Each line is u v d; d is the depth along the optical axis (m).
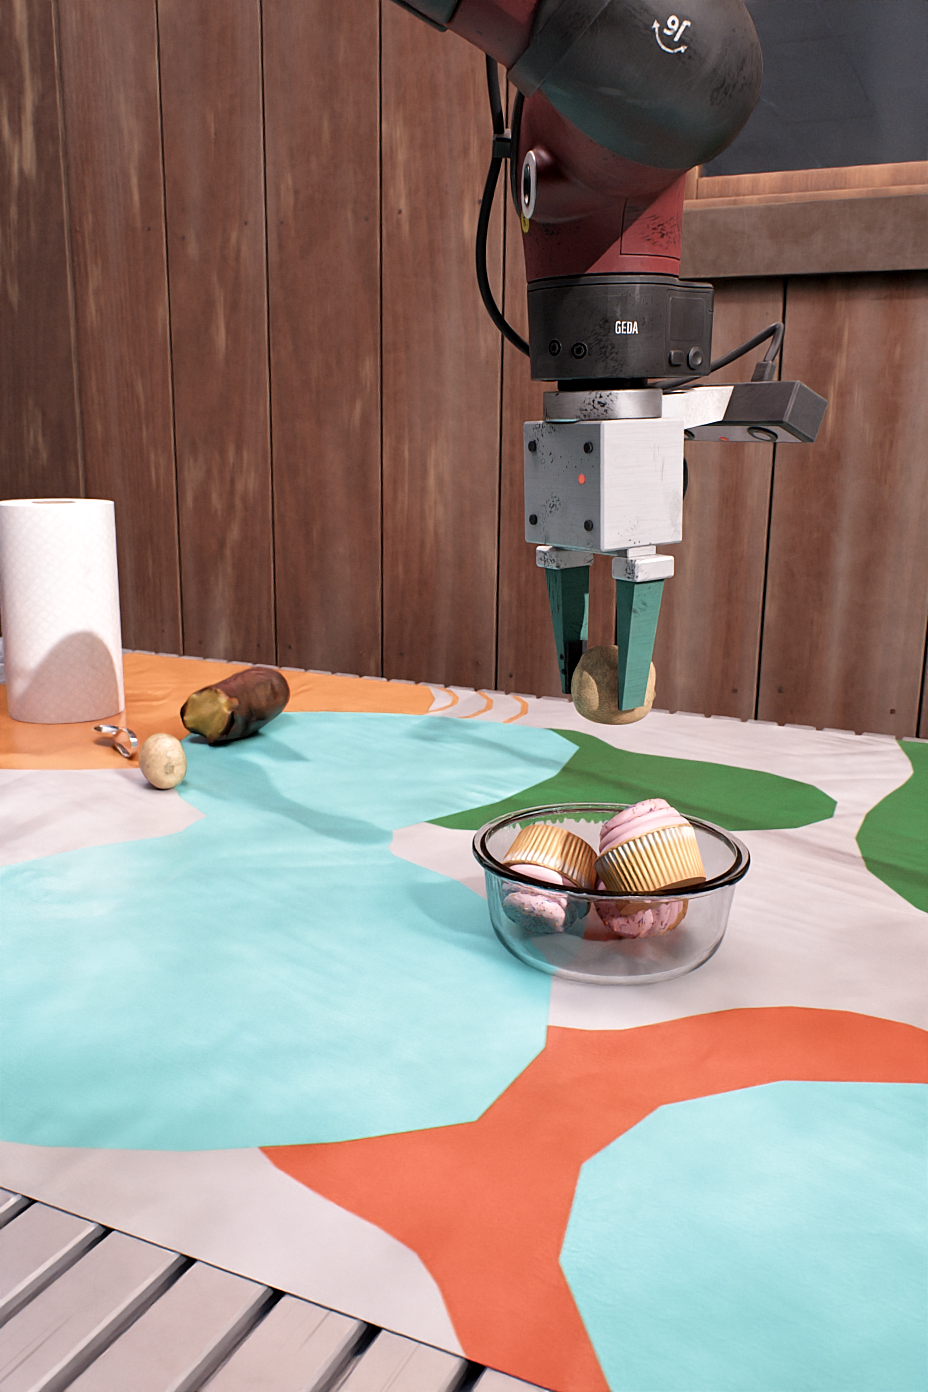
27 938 0.753
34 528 1.234
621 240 0.612
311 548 1.761
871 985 0.704
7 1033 0.636
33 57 1.782
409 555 1.693
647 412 0.650
